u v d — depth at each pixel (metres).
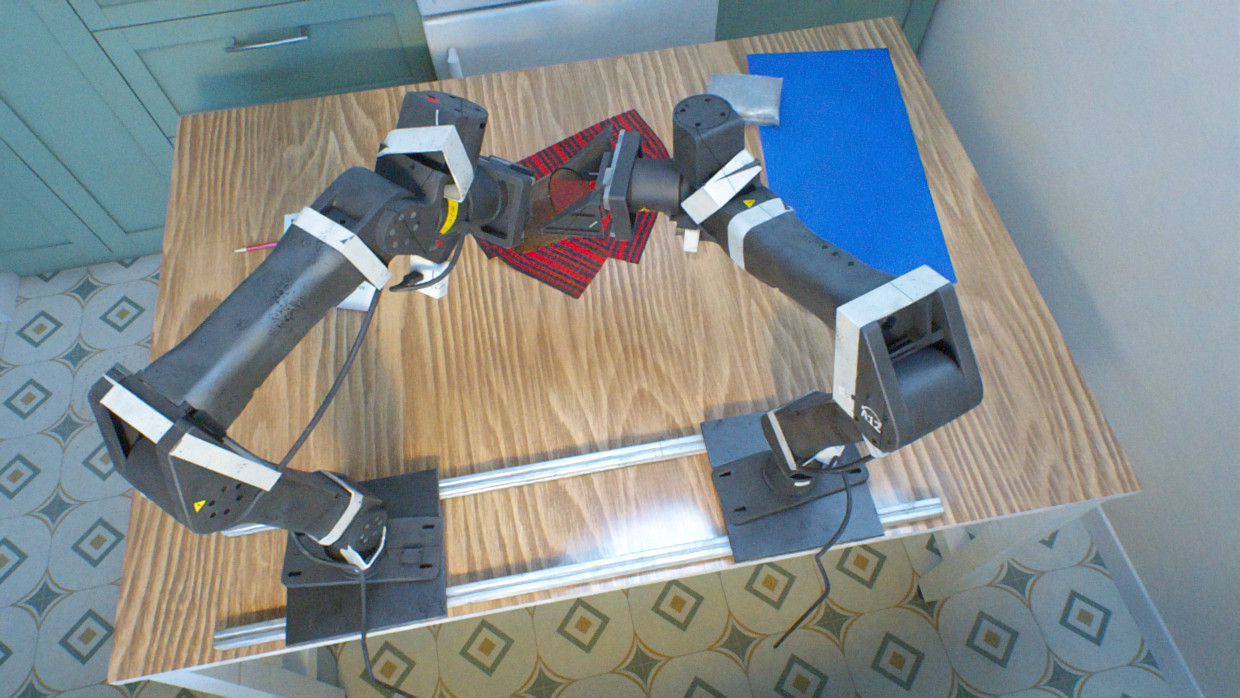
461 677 1.577
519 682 1.570
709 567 0.971
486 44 1.584
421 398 1.092
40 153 1.683
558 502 1.015
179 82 1.614
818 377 1.094
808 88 1.361
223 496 0.605
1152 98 1.317
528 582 0.948
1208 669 1.446
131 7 1.454
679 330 1.136
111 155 1.733
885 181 1.258
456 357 1.122
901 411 0.612
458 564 0.979
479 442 1.058
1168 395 1.407
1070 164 1.536
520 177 0.770
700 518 1.001
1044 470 1.023
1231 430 1.292
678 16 1.624
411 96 0.663
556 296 1.169
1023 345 1.112
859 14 1.833
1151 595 1.552
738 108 1.294
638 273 1.186
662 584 1.656
